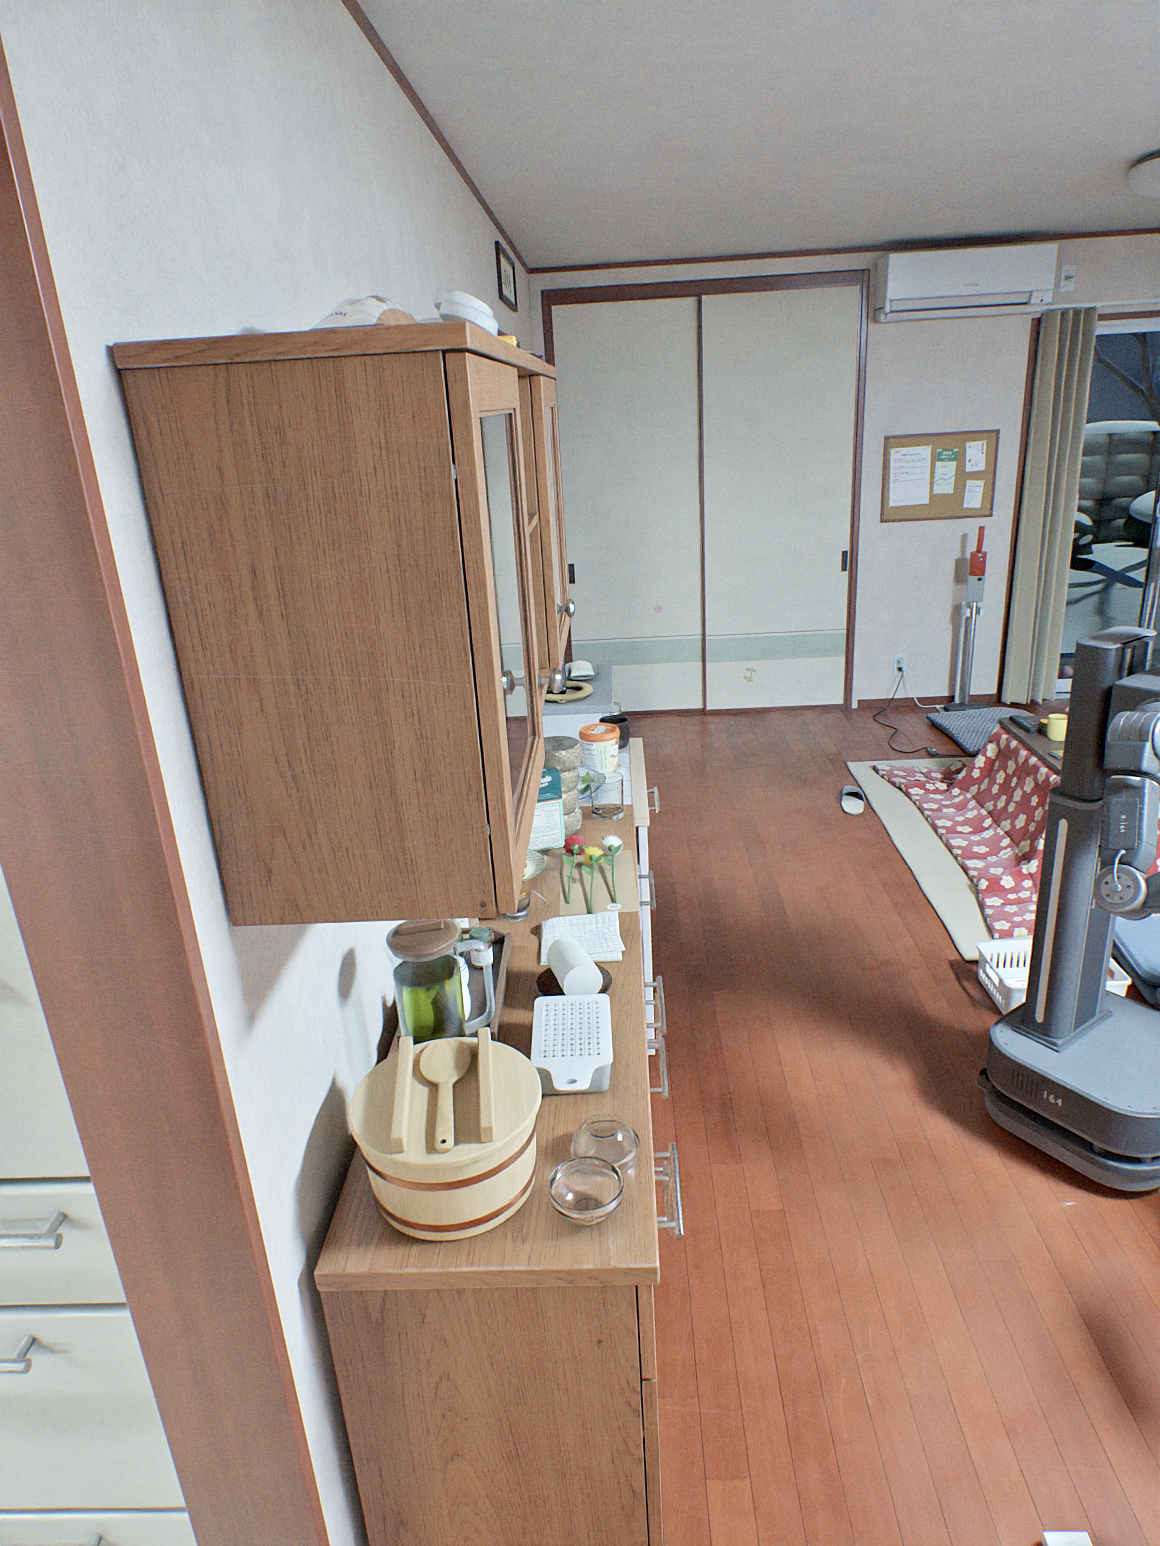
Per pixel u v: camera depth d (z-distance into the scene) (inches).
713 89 87.73
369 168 67.34
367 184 66.57
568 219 146.73
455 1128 45.12
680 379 206.10
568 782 85.47
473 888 37.68
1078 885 88.33
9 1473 50.06
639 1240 45.00
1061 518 206.25
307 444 32.15
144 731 31.58
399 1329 45.84
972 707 215.75
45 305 27.02
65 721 31.14
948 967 125.53
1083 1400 71.82
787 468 210.38
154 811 32.15
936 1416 71.31
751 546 216.30
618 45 75.36
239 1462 42.95
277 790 36.47
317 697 35.17
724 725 221.28
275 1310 40.58
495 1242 45.34
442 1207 44.62
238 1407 41.75
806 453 209.22
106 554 29.69
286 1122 44.05
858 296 198.46
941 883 145.53
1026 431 205.64
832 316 199.87
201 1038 35.22
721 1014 118.75
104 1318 46.11
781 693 227.77
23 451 28.28
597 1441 48.10
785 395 205.32
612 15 69.38
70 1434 48.92
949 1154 95.30
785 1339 77.75
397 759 35.92
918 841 159.22
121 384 31.99
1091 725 83.77
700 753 204.99
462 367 31.30
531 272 197.85
